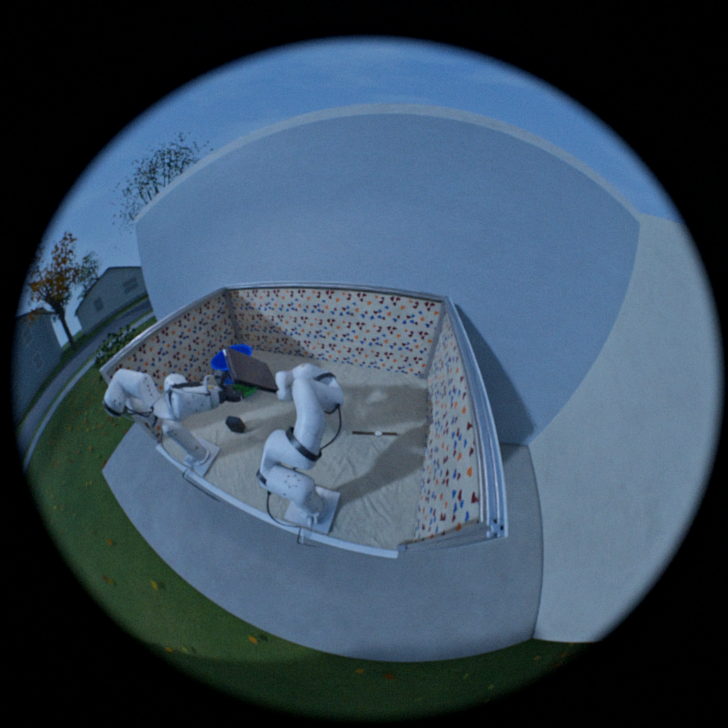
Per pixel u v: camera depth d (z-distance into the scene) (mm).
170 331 854
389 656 378
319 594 788
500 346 1166
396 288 1011
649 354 391
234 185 730
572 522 734
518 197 556
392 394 1245
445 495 484
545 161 309
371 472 856
